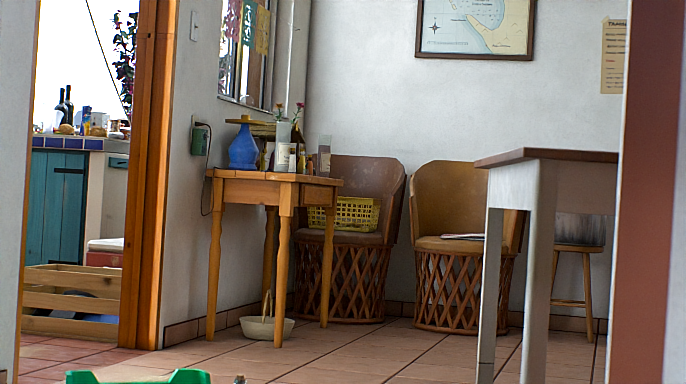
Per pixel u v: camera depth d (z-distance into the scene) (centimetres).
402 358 399.8
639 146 171.9
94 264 437.2
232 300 460.7
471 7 533.8
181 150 393.5
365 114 547.2
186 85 394.4
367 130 546.8
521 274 526.6
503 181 308.2
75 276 397.0
